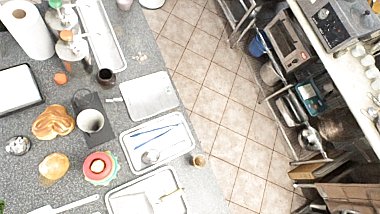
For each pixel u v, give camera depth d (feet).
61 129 2.958
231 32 8.230
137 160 3.226
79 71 3.161
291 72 6.394
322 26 4.797
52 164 2.759
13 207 2.685
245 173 6.686
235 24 7.524
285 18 5.772
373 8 5.304
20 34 2.708
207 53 7.652
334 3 4.446
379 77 5.191
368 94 4.913
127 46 3.745
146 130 3.393
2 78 2.949
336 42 4.628
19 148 2.764
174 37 7.490
